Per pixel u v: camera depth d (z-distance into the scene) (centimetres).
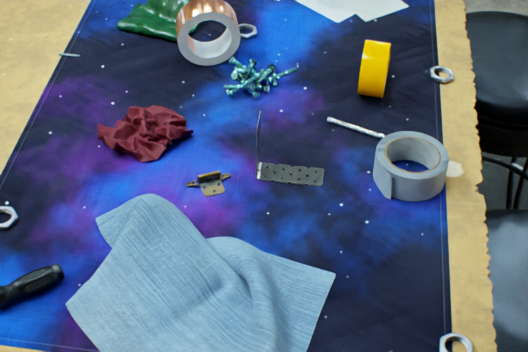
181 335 111.6
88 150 138.5
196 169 135.6
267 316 109.4
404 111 147.6
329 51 160.5
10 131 142.0
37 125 143.0
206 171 135.3
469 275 120.5
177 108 146.9
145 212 119.1
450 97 151.1
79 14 169.0
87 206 129.1
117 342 110.5
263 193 131.9
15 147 138.8
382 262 121.9
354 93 151.0
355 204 130.5
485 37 198.4
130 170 135.2
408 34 165.5
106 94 149.6
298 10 171.0
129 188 132.2
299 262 121.6
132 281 116.3
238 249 119.8
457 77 155.6
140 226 118.4
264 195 131.6
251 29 165.1
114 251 117.7
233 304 115.5
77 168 135.3
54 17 168.1
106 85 151.5
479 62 190.6
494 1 359.4
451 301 116.9
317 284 118.5
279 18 168.6
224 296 116.1
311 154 138.8
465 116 147.2
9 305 114.8
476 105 183.7
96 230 125.5
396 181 129.5
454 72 156.7
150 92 150.2
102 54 158.5
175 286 115.4
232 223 127.1
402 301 116.7
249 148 139.6
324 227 126.8
